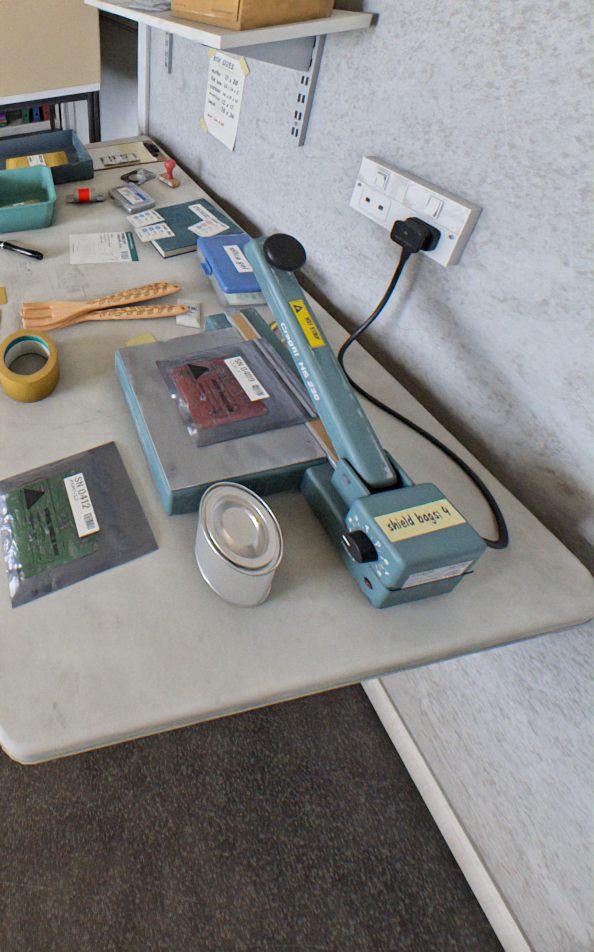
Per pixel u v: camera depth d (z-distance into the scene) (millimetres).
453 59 484
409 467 498
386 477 410
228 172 1013
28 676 388
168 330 712
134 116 1827
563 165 403
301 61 681
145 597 425
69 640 405
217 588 418
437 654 375
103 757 766
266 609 408
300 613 403
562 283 418
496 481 476
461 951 590
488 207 472
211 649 389
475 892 622
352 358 628
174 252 874
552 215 417
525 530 437
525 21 414
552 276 425
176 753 761
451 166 504
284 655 381
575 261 405
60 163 1281
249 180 931
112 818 712
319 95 691
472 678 584
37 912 649
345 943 604
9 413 614
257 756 748
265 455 473
